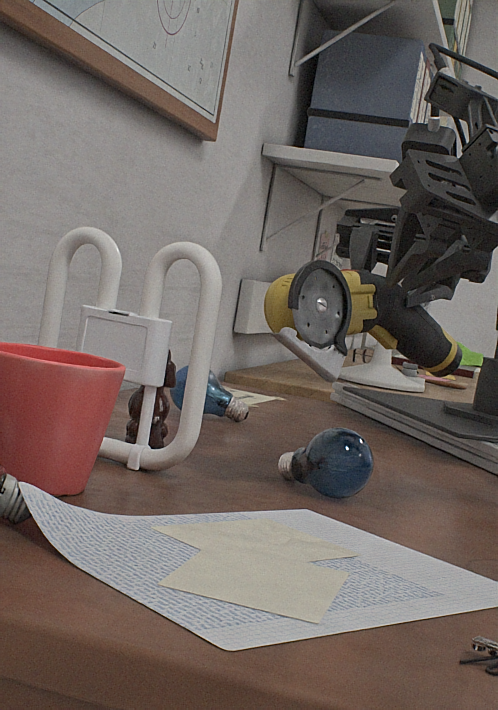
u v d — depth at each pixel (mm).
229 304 1914
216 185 1706
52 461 733
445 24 2544
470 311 5702
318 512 842
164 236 1505
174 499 802
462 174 822
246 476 943
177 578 596
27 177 1068
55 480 739
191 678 475
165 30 1303
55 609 515
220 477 919
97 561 605
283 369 2174
